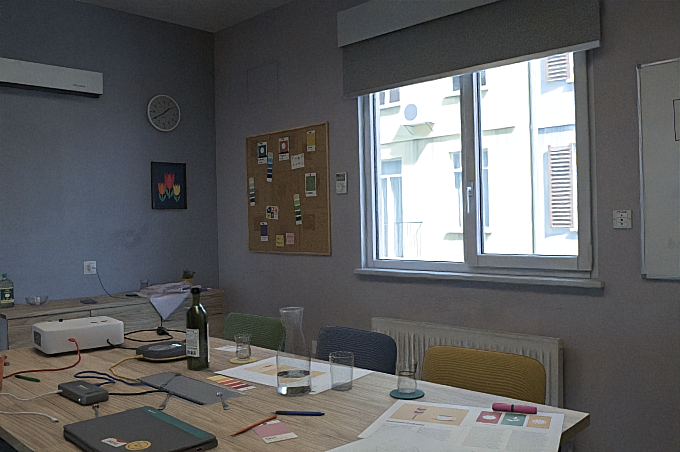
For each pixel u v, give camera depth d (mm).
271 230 4136
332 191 3736
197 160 4475
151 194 4195
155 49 4226
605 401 2594
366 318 3563
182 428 1324
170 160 4310
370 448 1230
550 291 2766
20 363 2071
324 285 3804
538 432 1306
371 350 2155
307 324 3922
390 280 3430
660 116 2400
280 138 4043
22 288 3560
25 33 3579
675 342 2392
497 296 2958
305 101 3888
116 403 1594
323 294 3812
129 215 4075
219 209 4579
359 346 2201
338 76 3678
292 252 3984
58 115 3728
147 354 2076
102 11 3939
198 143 4483
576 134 2686
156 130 4230
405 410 1490
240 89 4366
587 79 2655
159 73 4249
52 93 3700
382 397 1609
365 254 3603
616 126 2540
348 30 3497
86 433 1296
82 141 3840
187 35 4418
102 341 2277
